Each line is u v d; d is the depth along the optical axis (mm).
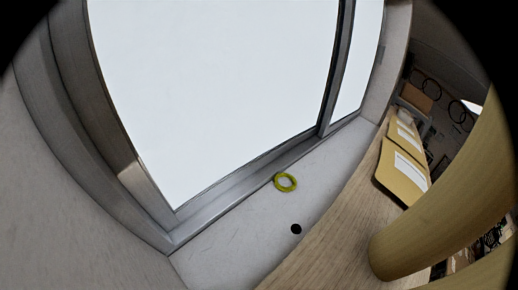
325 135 484
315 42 202
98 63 59
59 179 61
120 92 100
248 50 157
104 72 72
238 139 279
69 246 51
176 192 255
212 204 329
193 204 296
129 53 76
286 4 106
